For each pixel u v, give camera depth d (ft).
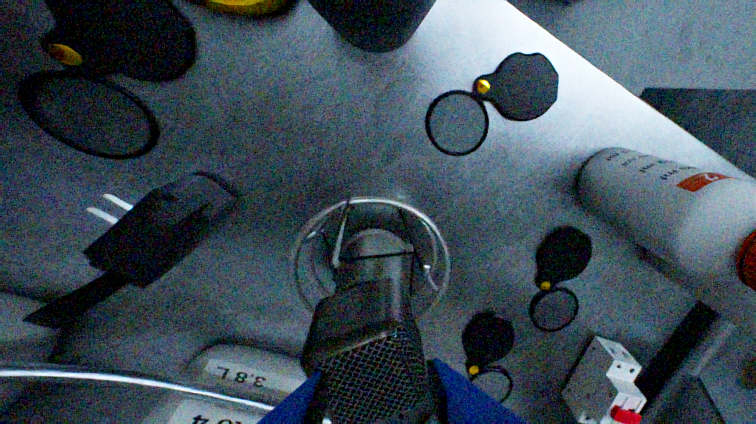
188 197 0.919
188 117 1.063
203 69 1.035
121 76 1.015
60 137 1.027
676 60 4.284
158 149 1.075
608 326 1.581
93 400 1.269
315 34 1.056
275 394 1.167
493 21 1.129
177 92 1.042
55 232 1.103
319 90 1.100
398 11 0.489
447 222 1.300
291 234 1.214
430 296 1.379
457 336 1.456
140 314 1.208
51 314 0.826
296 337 1.329
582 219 1.397
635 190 1.050
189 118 1.064
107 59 0.983
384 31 0.617
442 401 0.373
